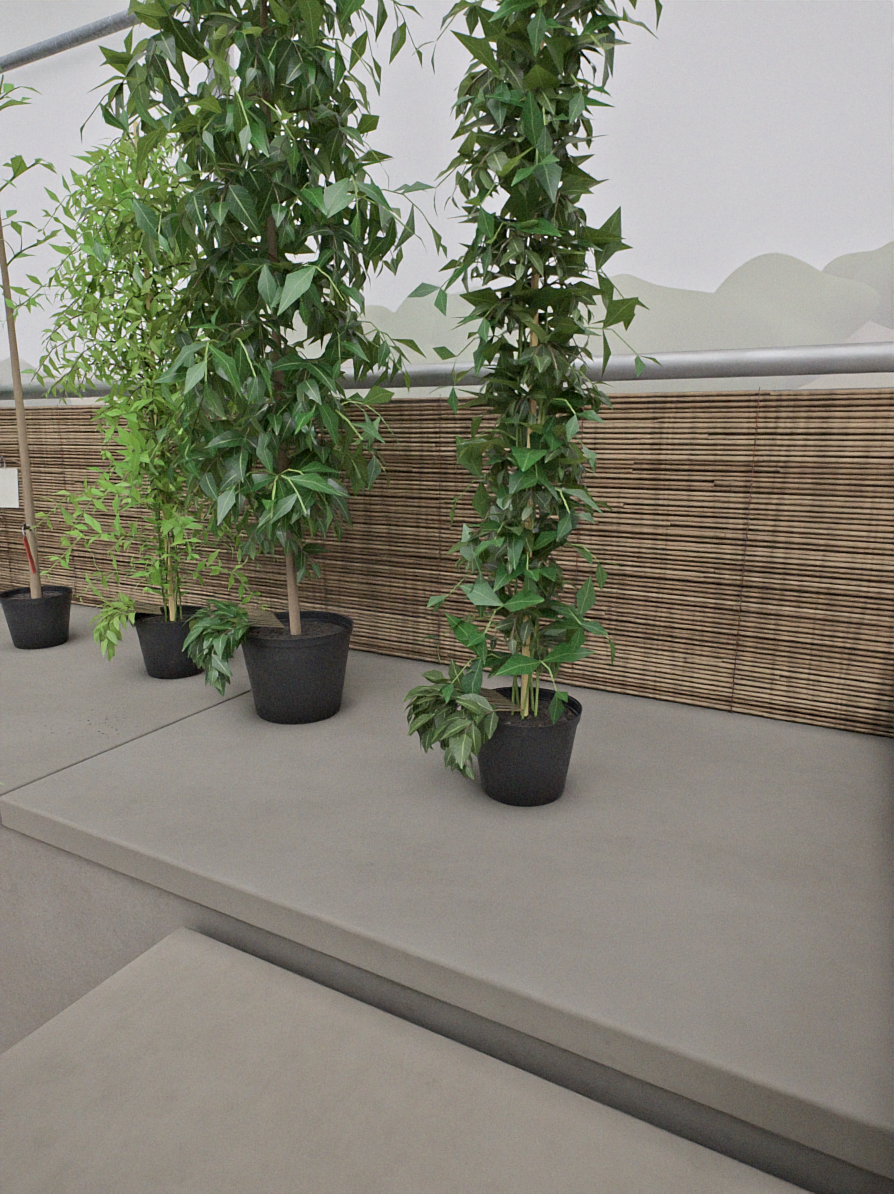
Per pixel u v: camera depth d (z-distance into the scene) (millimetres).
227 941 968
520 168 911
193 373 1139
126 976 881
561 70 902
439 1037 792
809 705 1409
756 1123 653
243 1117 700
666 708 1499
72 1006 835
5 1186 637
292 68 1142
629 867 956
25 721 1433
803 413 1325
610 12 918
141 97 1250
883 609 1322
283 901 889
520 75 935
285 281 1176
